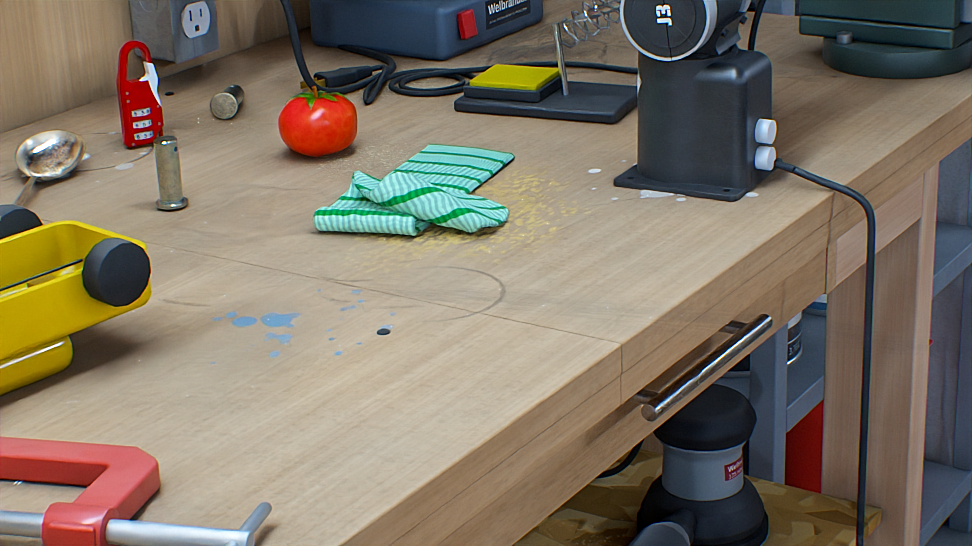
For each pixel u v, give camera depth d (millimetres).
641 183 1233
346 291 1081
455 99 1467
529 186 1251
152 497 846
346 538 803
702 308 1071
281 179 1289
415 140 1365
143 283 975
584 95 1425
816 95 1434
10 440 877
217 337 1023
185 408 936
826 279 1447
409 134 1380
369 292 1078
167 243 1173
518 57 1586
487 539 1065
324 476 858
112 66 1528
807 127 1354
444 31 1570
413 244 1152
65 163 1322
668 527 1596
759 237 1138
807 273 1410
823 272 1438
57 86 1480
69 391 962
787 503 1750
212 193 1266
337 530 809
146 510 834
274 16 1693
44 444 871
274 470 866
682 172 1226
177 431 911
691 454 1638
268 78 1555
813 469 2382
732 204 1198
